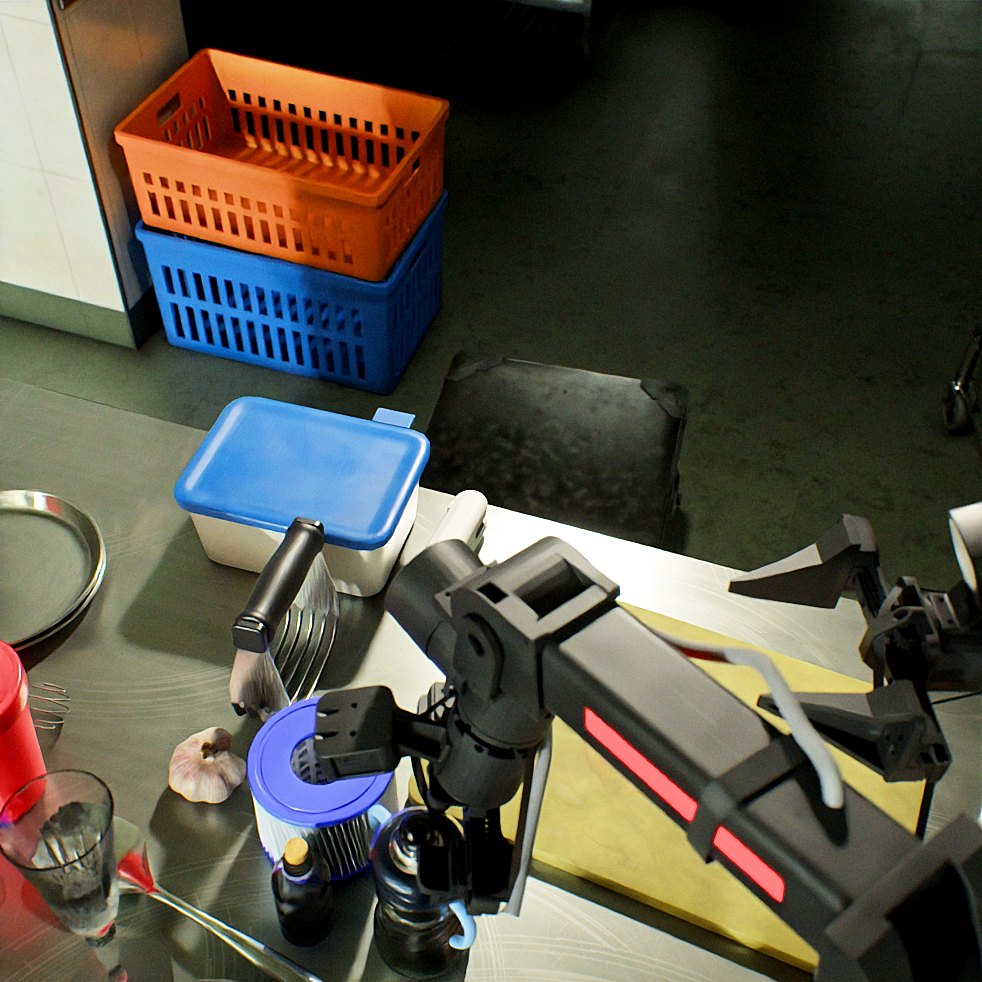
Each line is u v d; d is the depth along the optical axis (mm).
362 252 2453
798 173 3304
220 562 1171
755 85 3601
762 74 3641
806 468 2575
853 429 2654
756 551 2421
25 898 958
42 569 1159
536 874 972
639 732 598
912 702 717
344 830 928
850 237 3115
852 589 827
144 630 1125
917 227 3142
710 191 3248
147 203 2571
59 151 2489
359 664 1102
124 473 1257
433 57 3696
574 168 3317
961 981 561
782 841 549
